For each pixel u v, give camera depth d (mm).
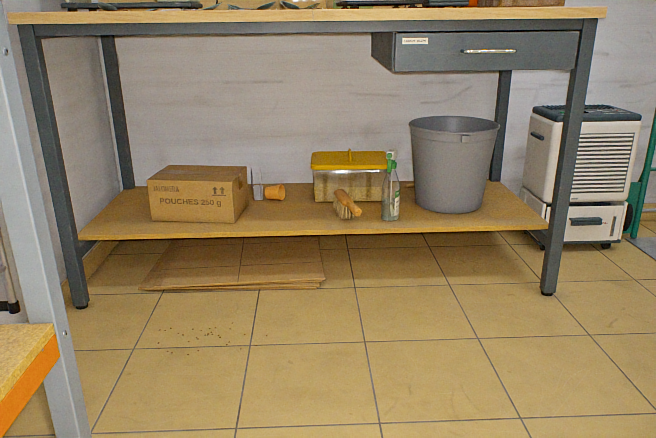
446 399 1316
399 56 1491
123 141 2151
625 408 1280
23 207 668
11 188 659
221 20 1429
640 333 1577
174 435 1211
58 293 738
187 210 1841
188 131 2217
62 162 1592
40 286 707
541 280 1798
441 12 1443
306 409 1287
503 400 1310
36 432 1224
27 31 1438
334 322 1650
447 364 1447
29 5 1578
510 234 2292
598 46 2163
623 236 2260
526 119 2256
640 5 2114
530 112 2246
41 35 1448
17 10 1512
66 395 768
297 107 2201
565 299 1768
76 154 1875
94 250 1993
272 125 2222
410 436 1201
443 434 1206
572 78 1558
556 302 1751
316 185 2033
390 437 1199
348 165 1976
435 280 1903
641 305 1728
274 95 2180
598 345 1523
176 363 1462
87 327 1636
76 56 1893
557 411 1272
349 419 1254
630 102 2248
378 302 1762
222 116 2201
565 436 1197
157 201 1842
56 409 776
